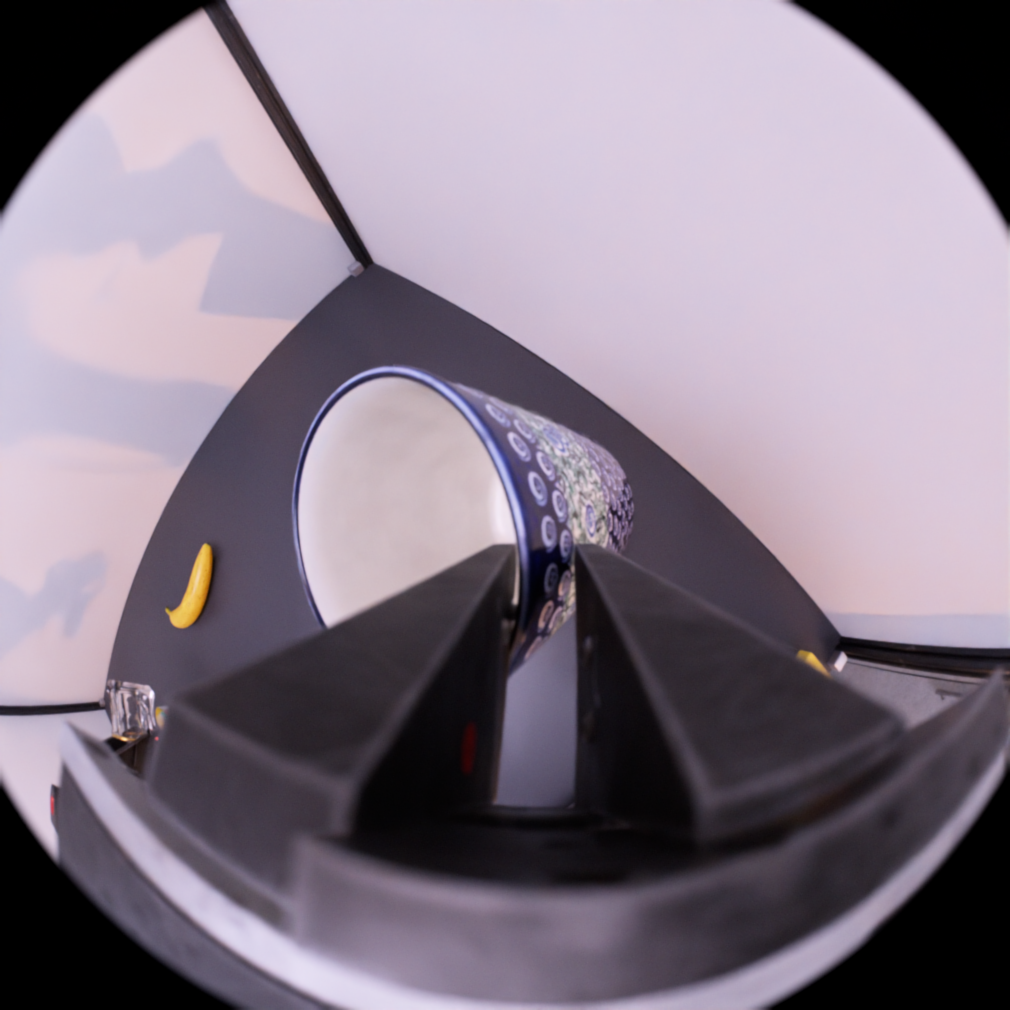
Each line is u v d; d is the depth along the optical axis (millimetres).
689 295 171
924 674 312
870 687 490
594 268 211
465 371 402
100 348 201
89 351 186
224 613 379
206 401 415
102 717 354
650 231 150
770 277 116
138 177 98
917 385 74
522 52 70
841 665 248
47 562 210
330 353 440
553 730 305
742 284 134
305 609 365
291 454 412
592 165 131
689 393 248
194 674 366
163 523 433
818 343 120
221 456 435
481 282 335
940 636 106
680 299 179
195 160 145
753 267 120
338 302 465
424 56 86
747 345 165
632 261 181
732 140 67
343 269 460
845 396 125
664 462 349
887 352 82
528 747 304
